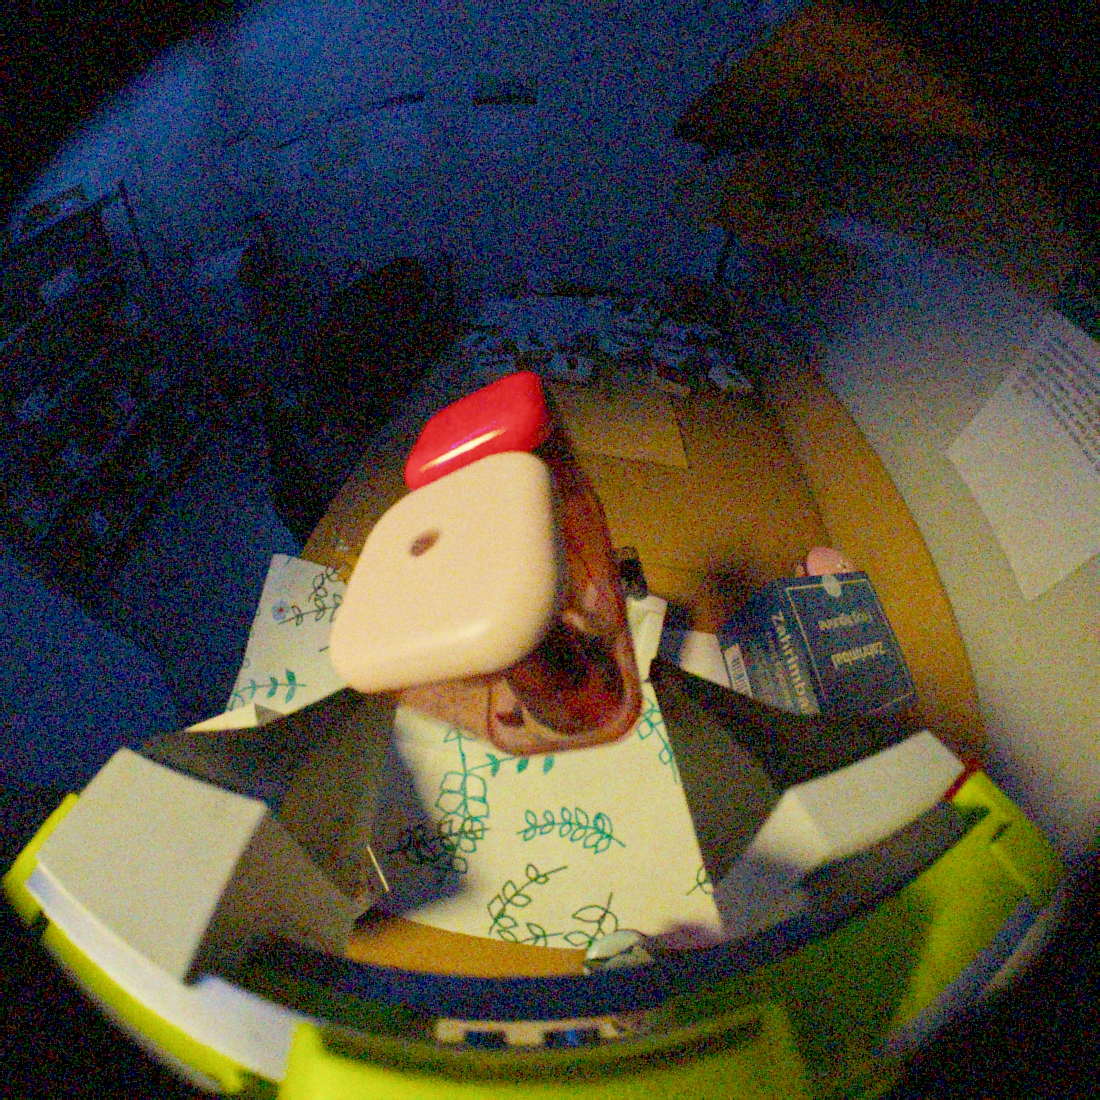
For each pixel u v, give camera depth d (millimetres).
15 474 549
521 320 800
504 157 948
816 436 506
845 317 429
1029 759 103
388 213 1158
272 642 312
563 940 192
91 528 983
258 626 319
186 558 1292
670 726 82
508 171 1003
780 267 622
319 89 554
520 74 622
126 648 813
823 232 433
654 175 943
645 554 416
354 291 1011
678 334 808
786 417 604
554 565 55
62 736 305
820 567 357
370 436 1724
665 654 346
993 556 195
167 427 1458
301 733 52
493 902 209
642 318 820
